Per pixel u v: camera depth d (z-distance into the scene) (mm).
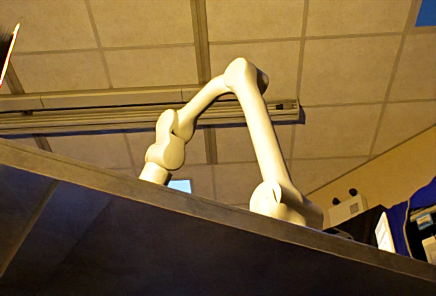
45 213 612
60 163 567
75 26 3114
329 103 3686
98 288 815
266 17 3101
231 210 654
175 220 666
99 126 3658
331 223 4136
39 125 3625
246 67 1079
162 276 789
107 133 3869
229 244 718
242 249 730
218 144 4002
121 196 585
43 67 3357
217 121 3643
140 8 3029
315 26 3163
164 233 691
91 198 590
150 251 728
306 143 4022
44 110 3657
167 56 3313
